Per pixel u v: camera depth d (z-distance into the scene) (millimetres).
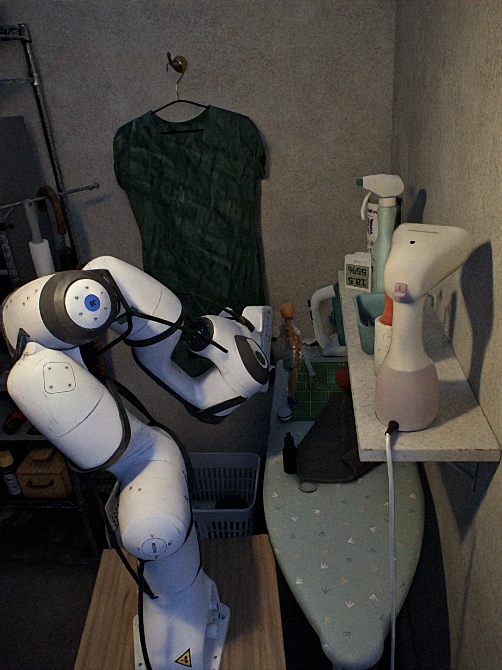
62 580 2054
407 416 760
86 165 1808
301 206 1802
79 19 1611
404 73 1411
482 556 834
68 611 1932
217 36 1597
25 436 1827
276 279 1929
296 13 1552
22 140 1610
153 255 1837
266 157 1741
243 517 1995
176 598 931
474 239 829
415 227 739
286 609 1871
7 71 1697
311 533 1069
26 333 752
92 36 1629
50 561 2044
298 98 1653
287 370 1424
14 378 733
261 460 2204
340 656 847
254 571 1121
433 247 685
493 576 782
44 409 735
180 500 815
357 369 942
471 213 841
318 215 1810
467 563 923
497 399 742
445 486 1073
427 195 1166
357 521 1087
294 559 1017
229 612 1031
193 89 1669
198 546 957
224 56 1620
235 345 1030
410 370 737
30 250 1517
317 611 917
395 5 1520
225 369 1015
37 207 1685
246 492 2317
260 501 2053
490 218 750
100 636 1018
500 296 718
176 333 900
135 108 1711
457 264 715
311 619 913
